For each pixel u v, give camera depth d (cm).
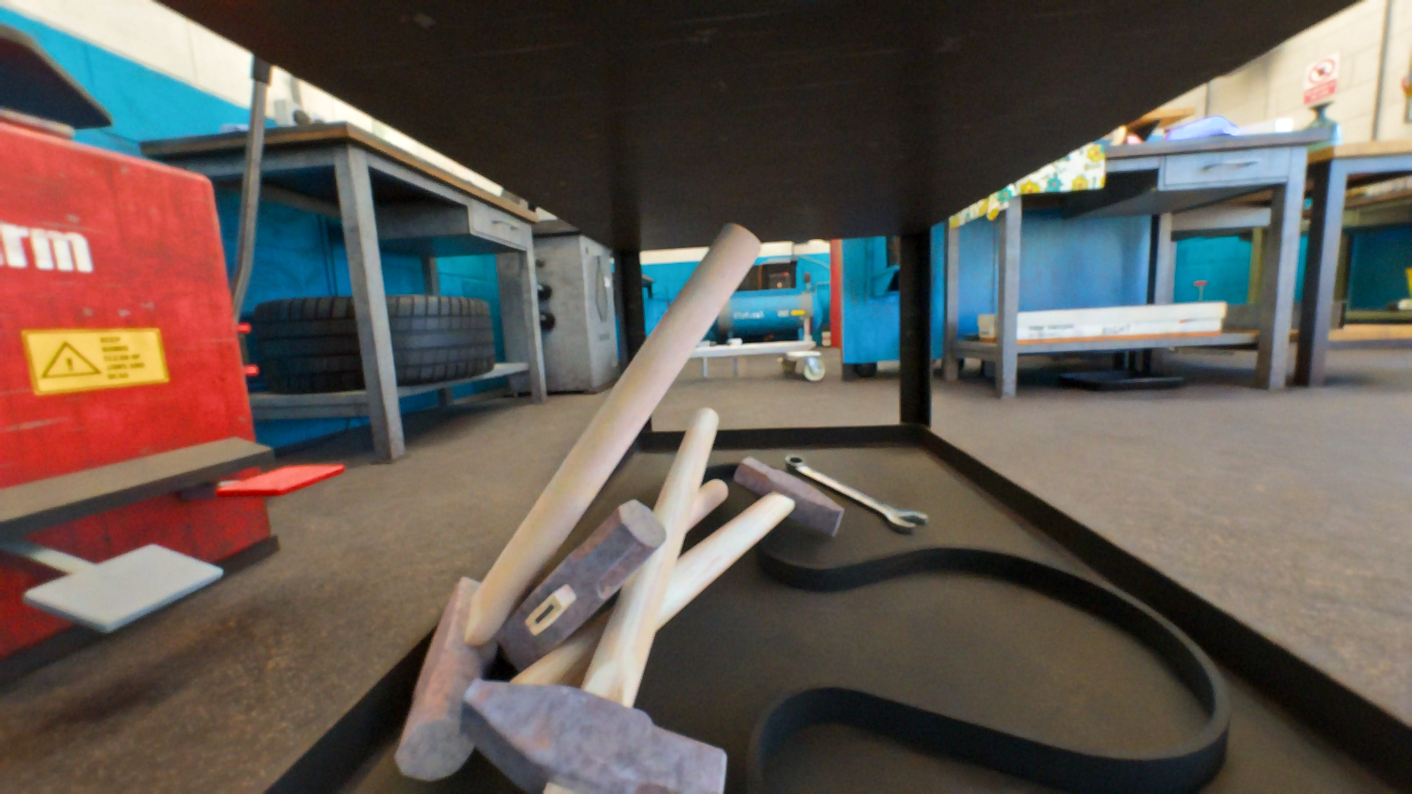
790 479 44.6
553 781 16.7
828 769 20.5
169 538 58.4
